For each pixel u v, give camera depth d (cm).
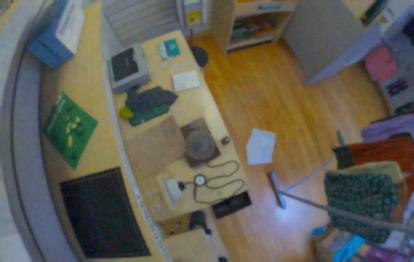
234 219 151.0
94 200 25.7
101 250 23.4
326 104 175.5
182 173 79.1
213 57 188.7
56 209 25.0
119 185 26.5
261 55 189.5
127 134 83.3
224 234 147.6
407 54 83.0
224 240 146.0
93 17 36.1
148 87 88.7
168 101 85.6
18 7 5.0
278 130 169.5
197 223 67.7
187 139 78.7
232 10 116.9
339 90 180.1
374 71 146.8
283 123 171.0
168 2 126.8
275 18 160.0
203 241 52.2
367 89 181.7
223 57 188.6
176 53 91.9
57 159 27.5
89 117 29.0
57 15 22.9
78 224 24.4
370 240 37.1
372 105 175.5
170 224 84.3
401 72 113.5
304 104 175.6
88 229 24.3
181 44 94.5
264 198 154.8
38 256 12.6
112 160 27.5
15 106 20.9
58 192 25.9
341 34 91.2
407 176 34.0
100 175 26.8
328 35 106.7
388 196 31.5
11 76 19.4
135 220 25.1
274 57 189.1
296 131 168.9
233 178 78.2
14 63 20.2
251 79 182.2
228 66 185.9
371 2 108.2
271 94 178.2
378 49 120.4
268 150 165.1
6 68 5.4
